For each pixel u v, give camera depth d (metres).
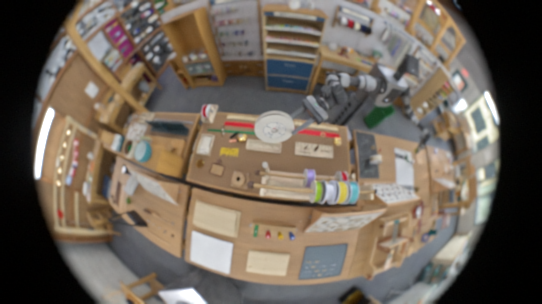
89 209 0.763
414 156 0.867
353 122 2.004
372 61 1.406
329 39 1.456
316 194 0.485
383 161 0.886
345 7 0.909
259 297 1.004
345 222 0.579
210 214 0.758
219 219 0.746
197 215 0.752
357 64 1.348
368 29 0.978
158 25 2.006
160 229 0.724
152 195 0.836
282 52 1.516
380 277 0.857
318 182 0.522
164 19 1.138
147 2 1.158
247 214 0.802
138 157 0.635
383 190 0.676
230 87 2.365
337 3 0.898
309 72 1.748
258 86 2.341
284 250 0.693
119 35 1.037
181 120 1.106
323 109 0.467
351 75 1.954
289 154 0.911
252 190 0.827
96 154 1.015
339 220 0.556
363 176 0.854
